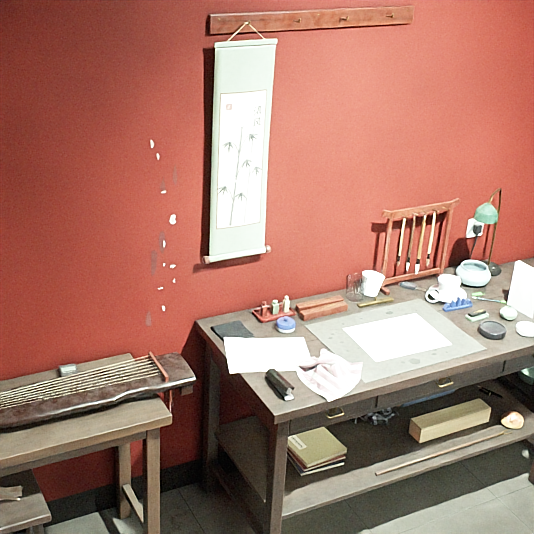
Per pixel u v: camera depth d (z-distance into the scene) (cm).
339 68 318.7
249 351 318.5
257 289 344.1
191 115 298.8
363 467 341.2
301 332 332.5
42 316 304.6
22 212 285.0
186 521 352.2
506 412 370.3
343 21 309.1
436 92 344.4
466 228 384.3
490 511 368.4
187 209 313.7
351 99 326.9
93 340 318.5
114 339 322.6
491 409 380.2
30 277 296.2
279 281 347.6
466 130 360.2
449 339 334.2
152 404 300.7
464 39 339.9
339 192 342.8
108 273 309.6
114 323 319.6
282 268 345.5
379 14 314.8
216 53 289.2
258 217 324.7
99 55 275.1
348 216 350.1
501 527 360.5
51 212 289.8
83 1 265.7
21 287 296.2
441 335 336.3
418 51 332.0
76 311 310.1
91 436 284.0
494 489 380.7
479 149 368.1
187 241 319.5
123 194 299.3
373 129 337.6
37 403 286.3
